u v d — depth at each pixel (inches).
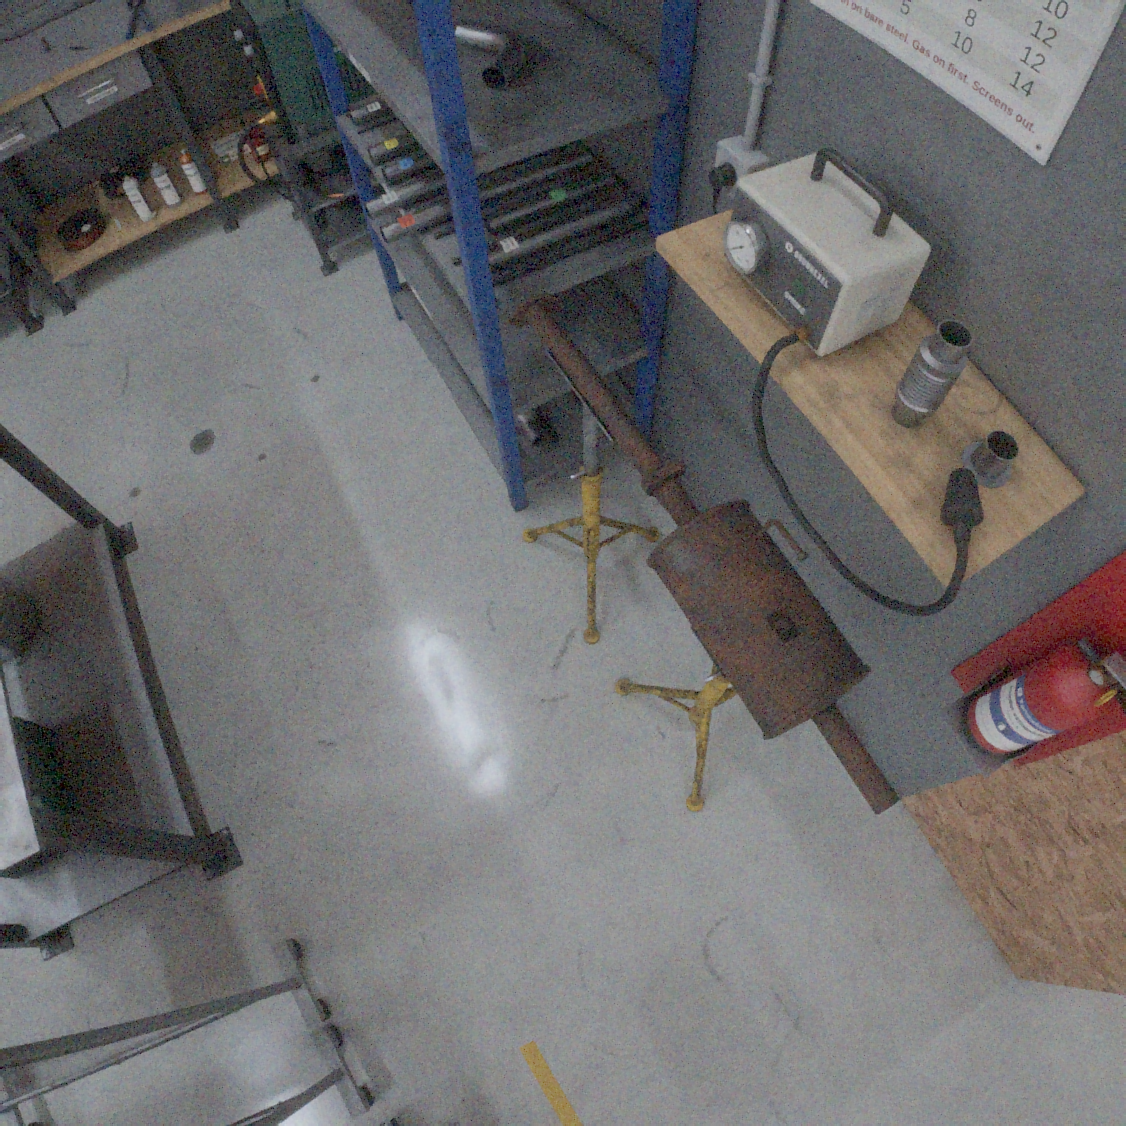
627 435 48.38
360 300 98.28
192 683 75.53
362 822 69.14
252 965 63.21
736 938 63.60
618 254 56.63
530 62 47.44
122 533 82.73
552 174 59.90
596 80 46.09
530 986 62.39
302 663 76.27
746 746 71.30
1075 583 36.06
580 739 72.19
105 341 97.95
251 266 102.68
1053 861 47.94
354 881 66.72
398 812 69.52
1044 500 32.36
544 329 52.68
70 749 66.34
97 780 65.01
